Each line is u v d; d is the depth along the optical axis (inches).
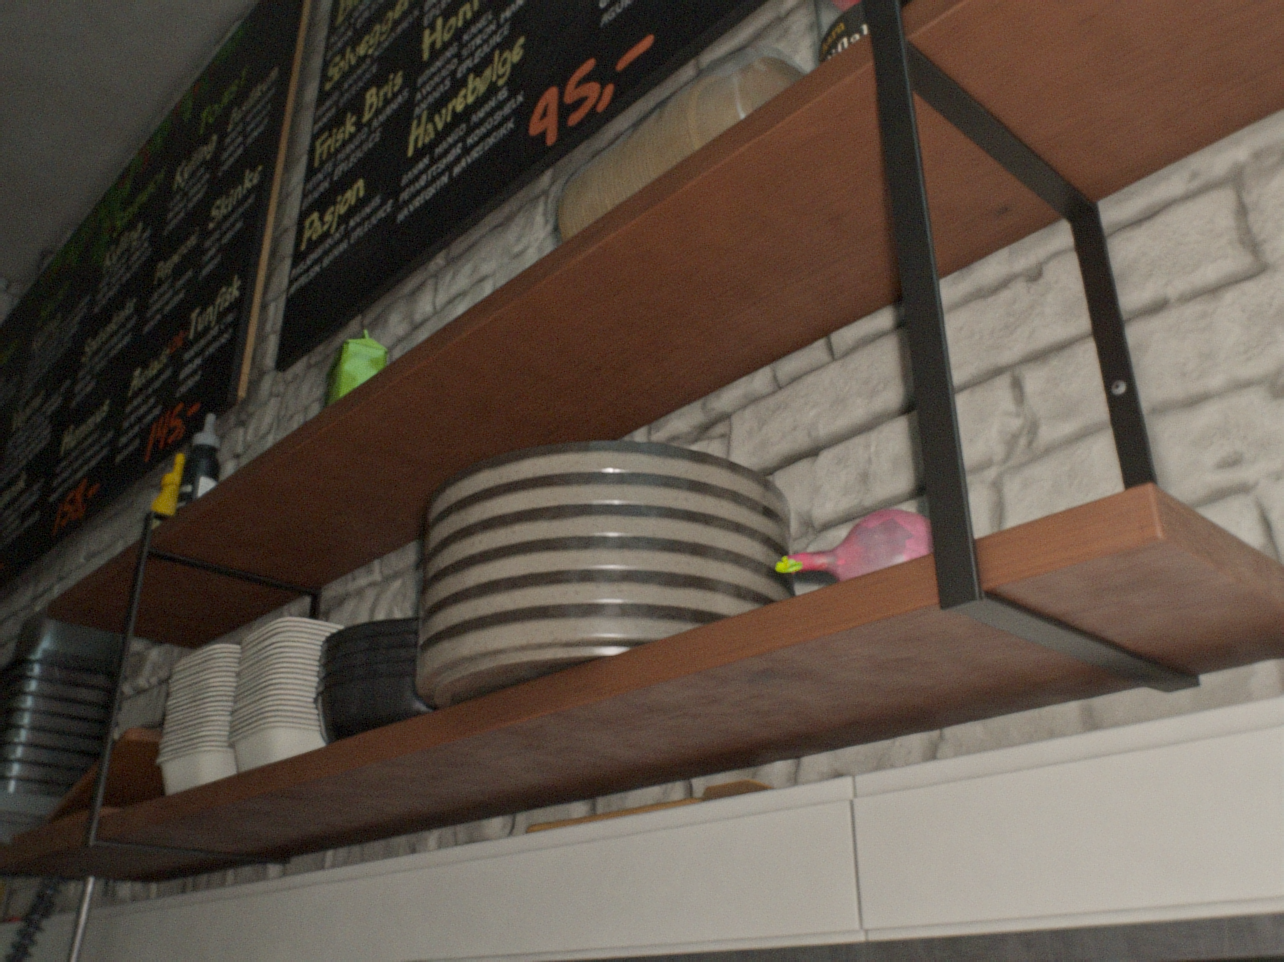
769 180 33.12
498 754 35.51
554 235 57.47
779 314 39.36
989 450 34.73
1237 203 31.57
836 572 27.75
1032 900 27.22
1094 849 26.51
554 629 29.77
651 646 28.69
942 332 24.51
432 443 47.93
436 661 31.70
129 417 94.98
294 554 59.09
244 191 90.04
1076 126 31.12
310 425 47.90
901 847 30.22
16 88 124.09
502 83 62.11
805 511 39.53
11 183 138.17
